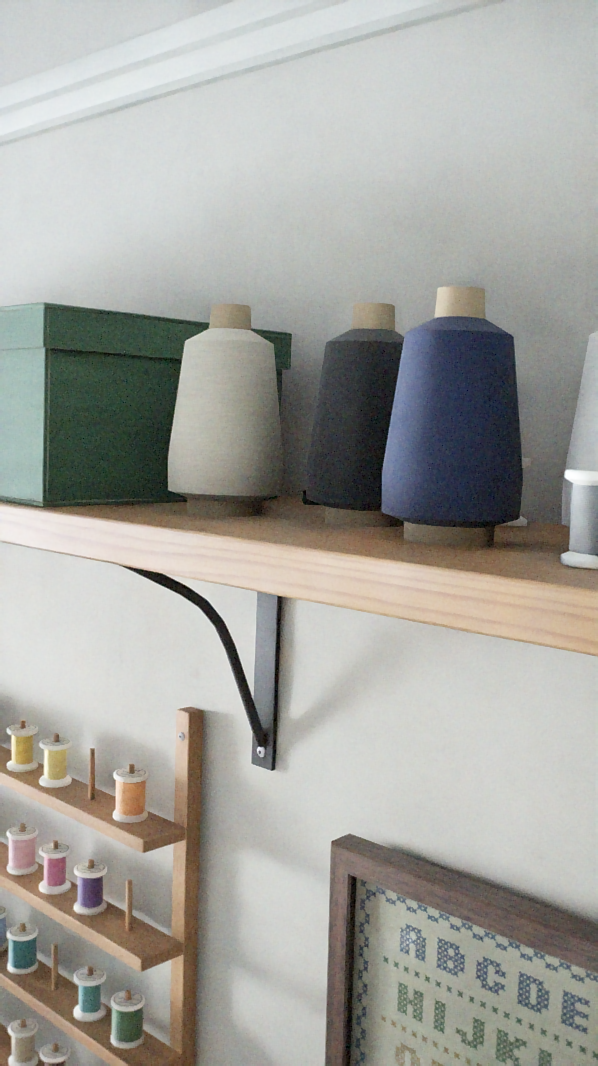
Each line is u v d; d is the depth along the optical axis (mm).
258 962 788
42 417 573
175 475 562
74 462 589
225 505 561
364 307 532
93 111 862
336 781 724
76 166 897
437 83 639
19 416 589
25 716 993
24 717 995
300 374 729
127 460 616
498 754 633
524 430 610
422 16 634
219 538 467
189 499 572
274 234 740
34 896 892
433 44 639
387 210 670
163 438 633
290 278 731
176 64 779
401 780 685
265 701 761
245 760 786
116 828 805
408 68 653
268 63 729
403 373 464
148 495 629
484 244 622
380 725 695
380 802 698
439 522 454
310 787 742
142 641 864
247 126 753
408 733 679
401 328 668
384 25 653
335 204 700
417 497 452
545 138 591
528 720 617
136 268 847
